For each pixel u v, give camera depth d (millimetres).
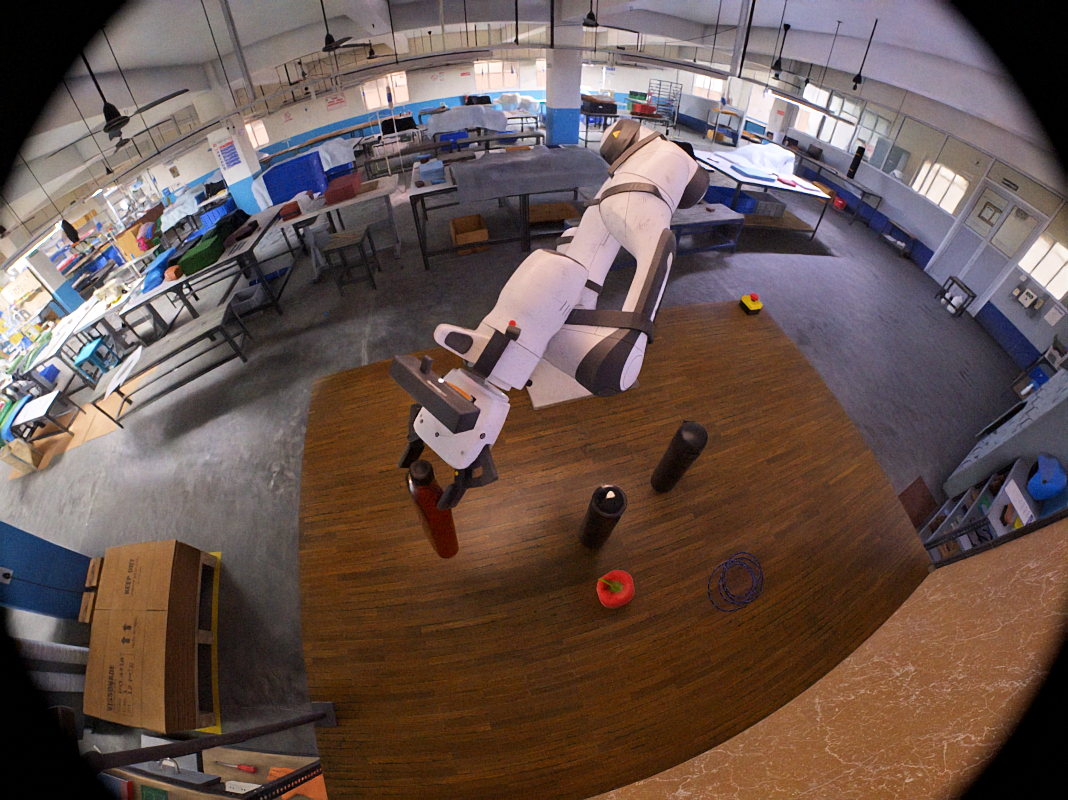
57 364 2762
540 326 410
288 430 1991
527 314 401
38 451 1617
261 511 1646
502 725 525
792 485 829
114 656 725
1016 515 744
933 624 380
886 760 183
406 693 556
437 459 904
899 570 627
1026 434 908
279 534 1575
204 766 592
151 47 1147
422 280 2909
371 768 439
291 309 2798
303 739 946
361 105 7427
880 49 1710
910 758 159
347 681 556
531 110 6948
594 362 432
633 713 533
